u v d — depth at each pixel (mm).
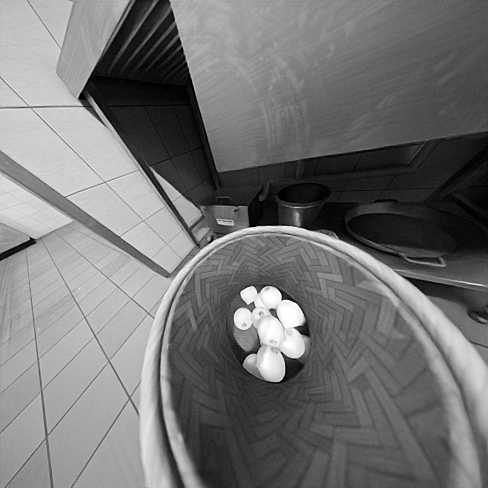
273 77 191
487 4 111
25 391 545
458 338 121
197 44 199
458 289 449
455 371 114
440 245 394
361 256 206
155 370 165
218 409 181
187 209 867
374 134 191
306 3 142
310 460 139
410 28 130
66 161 390
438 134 168
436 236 417
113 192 504
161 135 616
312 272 303
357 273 206
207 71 217
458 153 483
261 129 245
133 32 294
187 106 703
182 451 119
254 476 125
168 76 504
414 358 135
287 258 343
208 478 112
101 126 438
